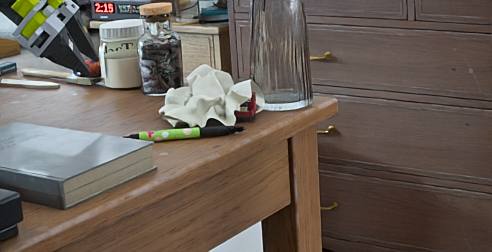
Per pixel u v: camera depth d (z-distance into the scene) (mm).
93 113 1287
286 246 1293
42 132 1096
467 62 2264
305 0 2474
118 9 2936
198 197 1102
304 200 1281
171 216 1065
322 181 2590
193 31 2781
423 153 2395
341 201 2572
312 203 1299
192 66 2845
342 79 2473
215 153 1079
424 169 2405
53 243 880
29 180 945
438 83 2322
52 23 1114
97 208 930
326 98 1283
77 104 1343
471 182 2340
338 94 2499
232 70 2665
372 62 2411
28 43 1081
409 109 2386
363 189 2523
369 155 2486
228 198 1151
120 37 1385
